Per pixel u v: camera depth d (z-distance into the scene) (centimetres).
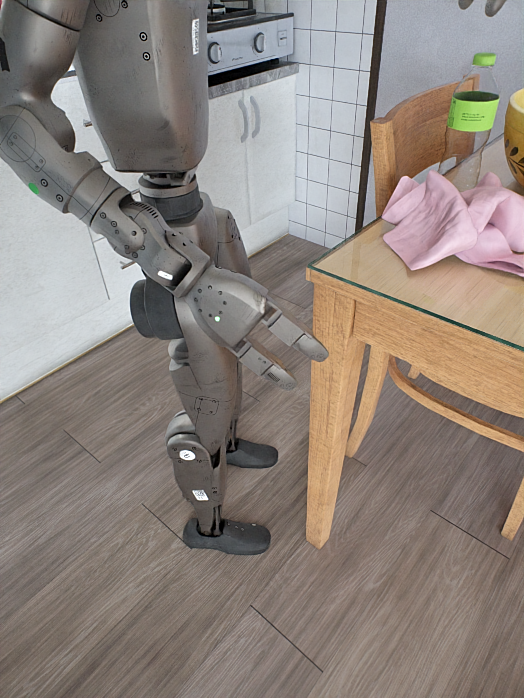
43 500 123.8
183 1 52.3
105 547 113.5
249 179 189.4
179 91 56.7
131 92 55.5
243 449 127.8
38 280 139.1
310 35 175.4
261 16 172.8
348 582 105.5
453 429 137.0
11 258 130.7
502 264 63.6
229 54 159.2
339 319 68.2
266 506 120.2
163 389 153.2
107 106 56.8
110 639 98.6
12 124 48.1
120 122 58.0
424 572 106.7
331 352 72.9
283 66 178.1
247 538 110.6
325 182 203.1
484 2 137.3
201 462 90.2
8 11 43.8
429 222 66.0
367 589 104.3
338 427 83.2
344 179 196.2
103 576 108.4
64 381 157.6
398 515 117.2
